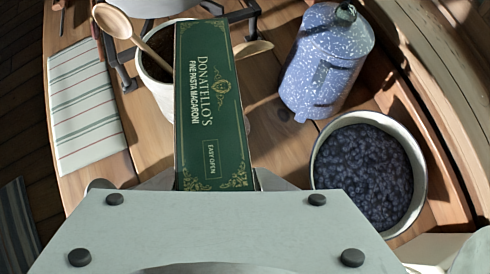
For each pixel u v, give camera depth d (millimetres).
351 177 436
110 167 484
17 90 1513
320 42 360
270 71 553
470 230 374
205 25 190
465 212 383
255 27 540
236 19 493
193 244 69
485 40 339
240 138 150
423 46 362
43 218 1271
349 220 81
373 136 462
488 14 310
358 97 543
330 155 451
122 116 516
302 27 384
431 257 324
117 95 530
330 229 77
